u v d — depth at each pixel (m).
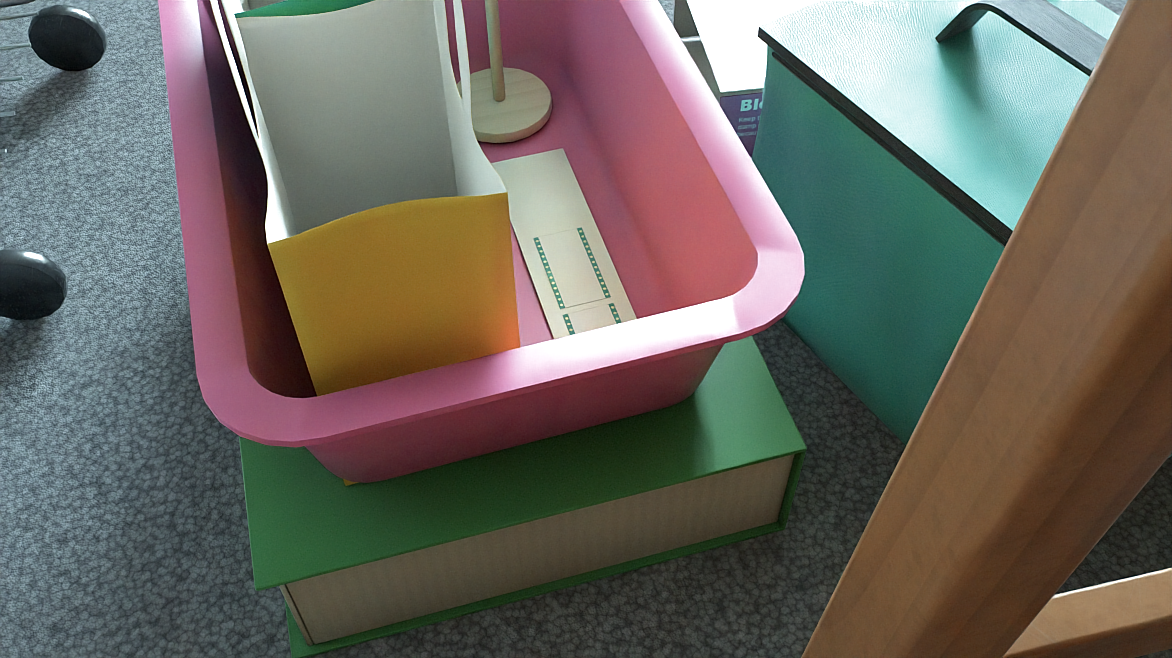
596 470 0.492
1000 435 0.214
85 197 0.710
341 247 0.386
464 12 0.643
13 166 0.729
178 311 0.649
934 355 0.525
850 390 0.611
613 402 0.484
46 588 0.538
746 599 0.533
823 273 0.582
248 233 0.496
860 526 0.558
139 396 0.611
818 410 0.603
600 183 0.604
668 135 0.524
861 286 0.557
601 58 0.597
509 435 0.481
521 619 0.527
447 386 0.410
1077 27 0.477
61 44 0.770
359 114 0.493
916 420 0.566
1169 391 0.193
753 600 0.533
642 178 0.562
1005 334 0.208
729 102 0.691
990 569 0.237
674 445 0.500
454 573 0.502
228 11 0.397
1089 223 0.180
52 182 0.719
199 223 0.465
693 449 0.499
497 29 0.596
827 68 0.512
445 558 0.490
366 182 0.524
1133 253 0.171
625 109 0.573
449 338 0.440
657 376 0.475
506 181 0.603
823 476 0.576
